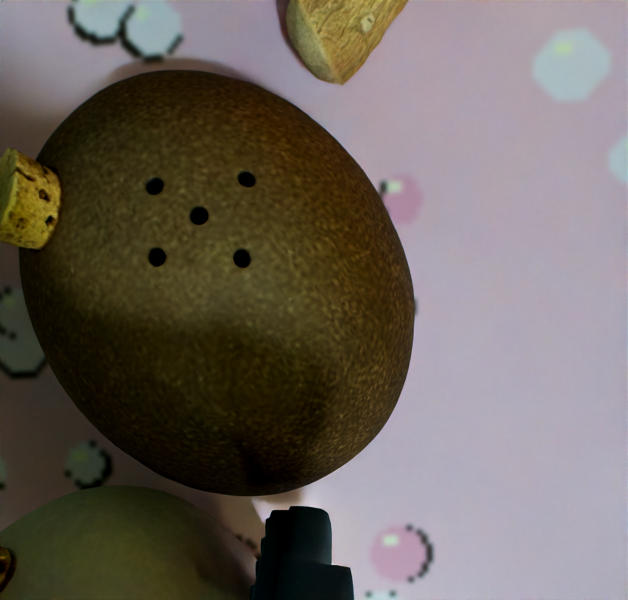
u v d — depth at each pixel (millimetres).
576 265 155
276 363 108
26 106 159
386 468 165
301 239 105
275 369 108
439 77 151
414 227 156
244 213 102
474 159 153
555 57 149
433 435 163
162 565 122
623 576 165
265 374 108
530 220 154
